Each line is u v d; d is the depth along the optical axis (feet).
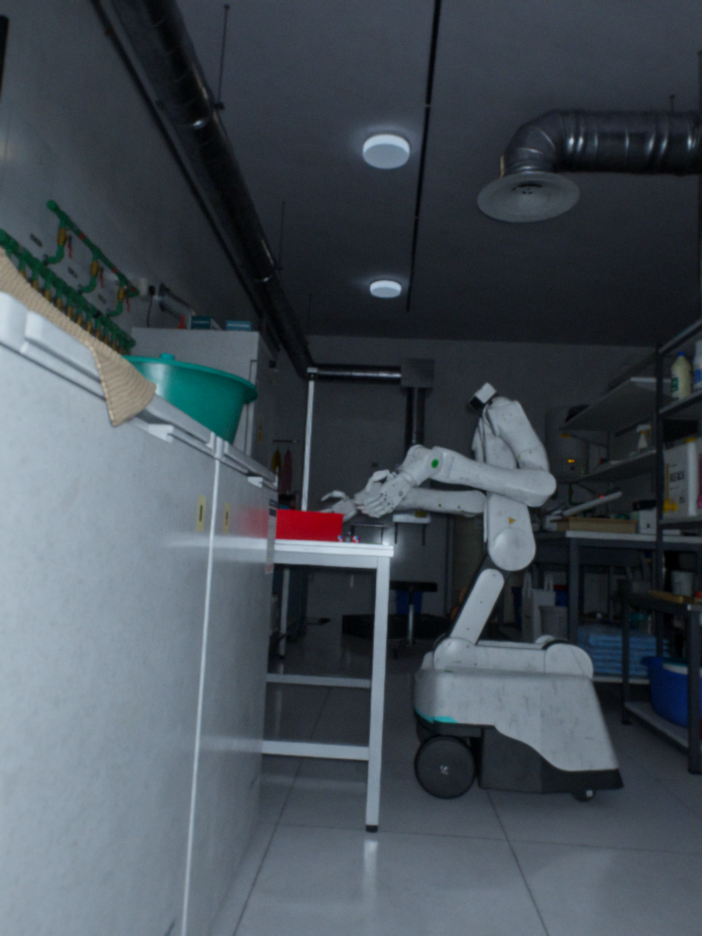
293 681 9.331
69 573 2.147
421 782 6.960
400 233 16.528
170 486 3.110
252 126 12.569
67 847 2.219
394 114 12.014
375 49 10.472
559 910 4.877
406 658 15.836
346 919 4.619
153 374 4.668
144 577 2.824
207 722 3.984
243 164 13.850
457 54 10.490
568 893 5.131
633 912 4.901
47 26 7.935
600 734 7.030
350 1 9.574
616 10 9.497
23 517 1.860
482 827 6.286
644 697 12.687
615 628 12.402
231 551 4.411
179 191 12.944
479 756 7.045
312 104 11.855
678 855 5.896
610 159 10.410
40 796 2.024
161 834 3.206
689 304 20.120
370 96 11.568
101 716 2.446
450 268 18.421
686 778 8.023
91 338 2.675
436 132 12.470
